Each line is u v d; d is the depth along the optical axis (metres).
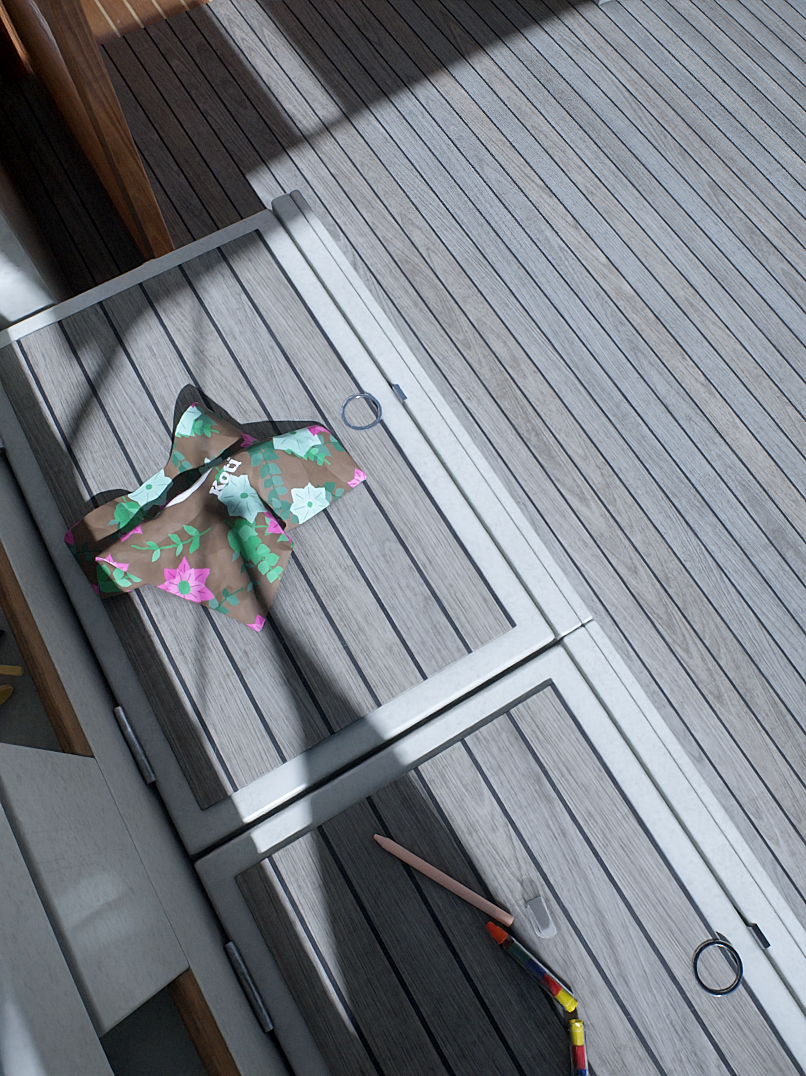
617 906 0.677
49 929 0.398
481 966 0.661
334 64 1.635
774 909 0.679
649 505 1.293
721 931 0.676
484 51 1.652
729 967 0.660
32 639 0.621
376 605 0.769
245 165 1.537
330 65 1.634
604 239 1.479
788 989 0.668
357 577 0.779
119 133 0.857
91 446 0.827
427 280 1.444
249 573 0.748
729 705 1.181
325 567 0.782
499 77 1.625
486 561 0.792
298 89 1.610
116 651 0.758
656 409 1.354
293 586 0.776
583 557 1.261
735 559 1.261
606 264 1.459
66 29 0.729
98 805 0.565
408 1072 0.633
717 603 1.236
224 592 0.755
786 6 1.716
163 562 0.761
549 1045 0.640
